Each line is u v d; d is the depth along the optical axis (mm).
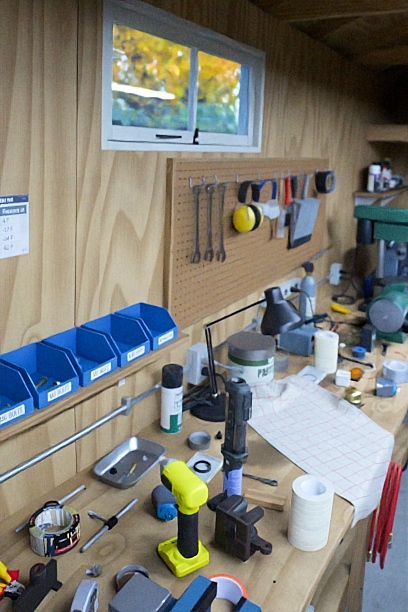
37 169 1087
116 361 1145
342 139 2928
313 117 2490
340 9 1934
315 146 2554
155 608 744
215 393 1624
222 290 1797
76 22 1143
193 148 1596
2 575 913
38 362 1106
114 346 1167
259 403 1669
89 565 956
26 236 1076
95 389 1075
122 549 1007
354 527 1947
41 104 1081
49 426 1176
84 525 1071
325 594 1618
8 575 910
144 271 1437
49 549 968
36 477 1146
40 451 1155
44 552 969
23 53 1030
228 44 1741
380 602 1827
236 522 971
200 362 1669
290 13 2040
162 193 1476
